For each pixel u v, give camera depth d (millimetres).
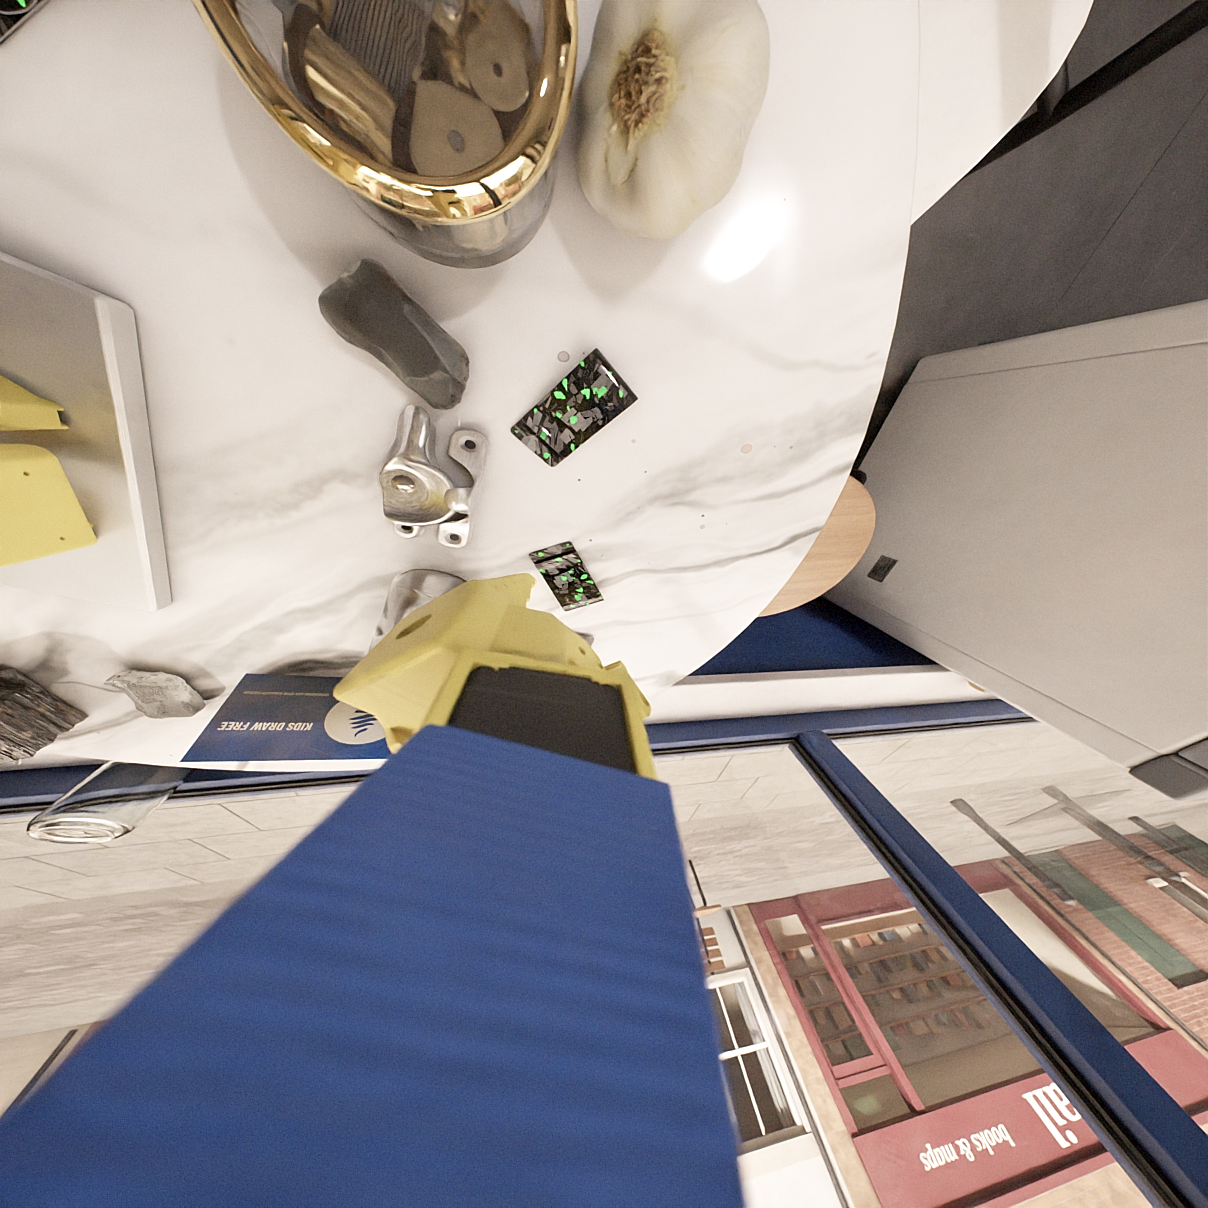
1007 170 589
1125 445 459
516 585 122
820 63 100
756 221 119
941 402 667
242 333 119
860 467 840
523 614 87
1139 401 447
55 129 90
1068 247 670
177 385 125
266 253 108
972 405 620
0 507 96
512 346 132
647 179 91
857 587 857
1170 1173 280
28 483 100
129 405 121
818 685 660
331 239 108
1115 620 471
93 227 100
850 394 161
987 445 601
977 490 616
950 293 691
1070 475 507
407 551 180
